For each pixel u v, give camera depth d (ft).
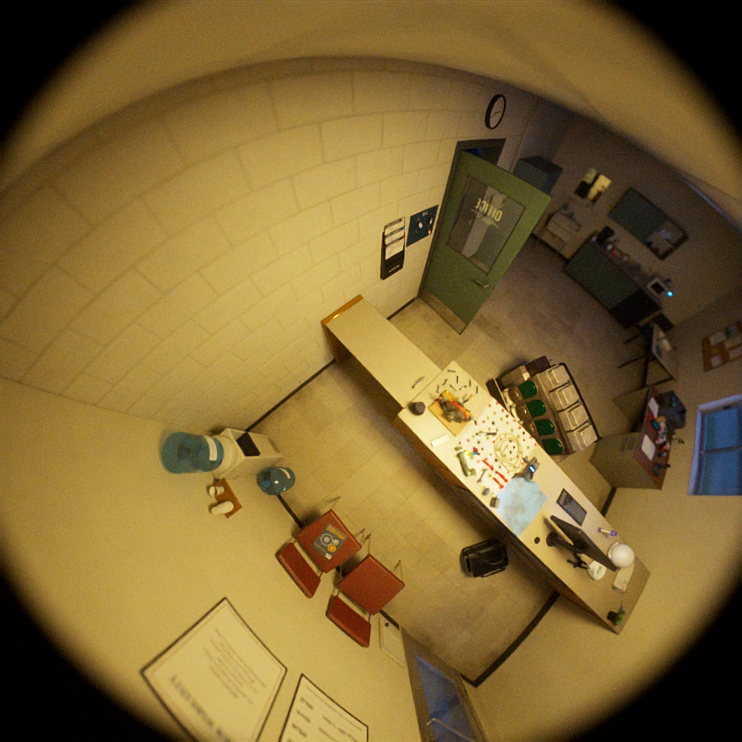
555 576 3.574
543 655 3.096
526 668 3.031
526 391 6.669
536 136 5.953
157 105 1.003
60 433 1.551
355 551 4.887
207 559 2.545
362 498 6.834
